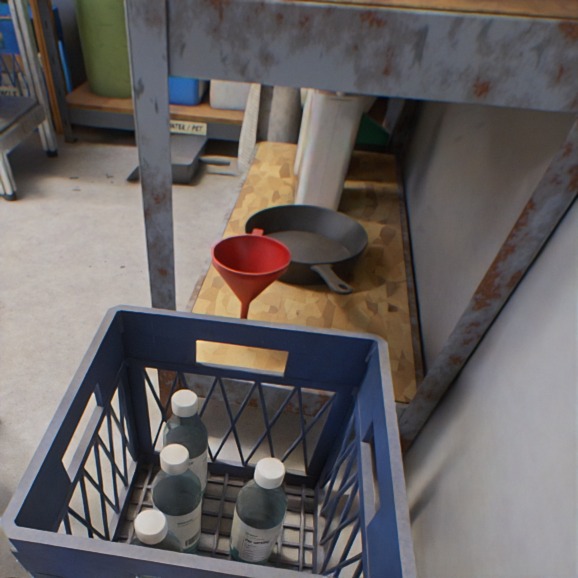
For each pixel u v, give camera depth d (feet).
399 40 1.108
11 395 2.631
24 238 3.745
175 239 3.792
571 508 1.080
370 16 1.086
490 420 1.546
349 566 2.023
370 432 1.466
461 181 2.319
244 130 4.383
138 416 2.040
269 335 1.549
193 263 3.565
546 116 1.573
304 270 2.548
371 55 1.141
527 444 1.307
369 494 1.383
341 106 2.669
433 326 2.310
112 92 4.851
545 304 1.355
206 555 2.041
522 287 1.508
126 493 2.113
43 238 3.752
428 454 2.040
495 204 1.850
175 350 1.679
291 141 4.343
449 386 1.954
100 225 3.911
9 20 4.466
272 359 2.254
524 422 1.343
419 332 2.522
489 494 1.459
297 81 1.213
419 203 3.081
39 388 2.671
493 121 2.047
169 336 1.625
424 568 1.842
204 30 1.171
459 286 2.065
